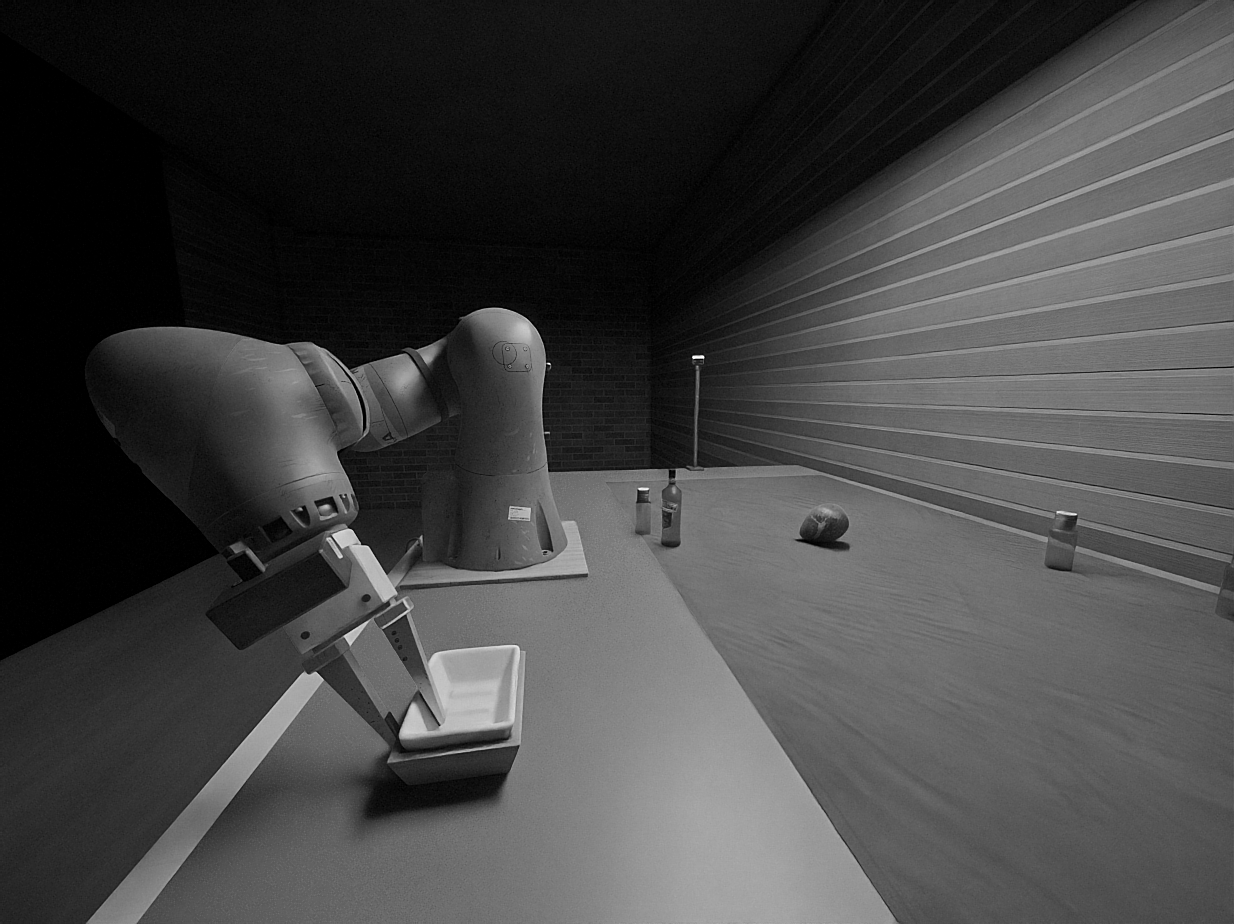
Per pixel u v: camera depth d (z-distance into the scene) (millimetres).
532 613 601
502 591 668
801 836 299
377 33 1728
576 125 2325
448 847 292
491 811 317
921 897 262
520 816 314
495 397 687
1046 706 421
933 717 407
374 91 2062
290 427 339
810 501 1212
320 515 340
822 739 381
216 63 1886
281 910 257
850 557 801
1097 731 390
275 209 3393
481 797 328
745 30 1715
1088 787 335
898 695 437
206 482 308
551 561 763
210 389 310
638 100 2126
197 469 306
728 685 453
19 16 1650
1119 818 311
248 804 323
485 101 2133
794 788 336
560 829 304
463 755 327
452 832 302
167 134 2405
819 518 850
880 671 474
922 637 540
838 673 471
